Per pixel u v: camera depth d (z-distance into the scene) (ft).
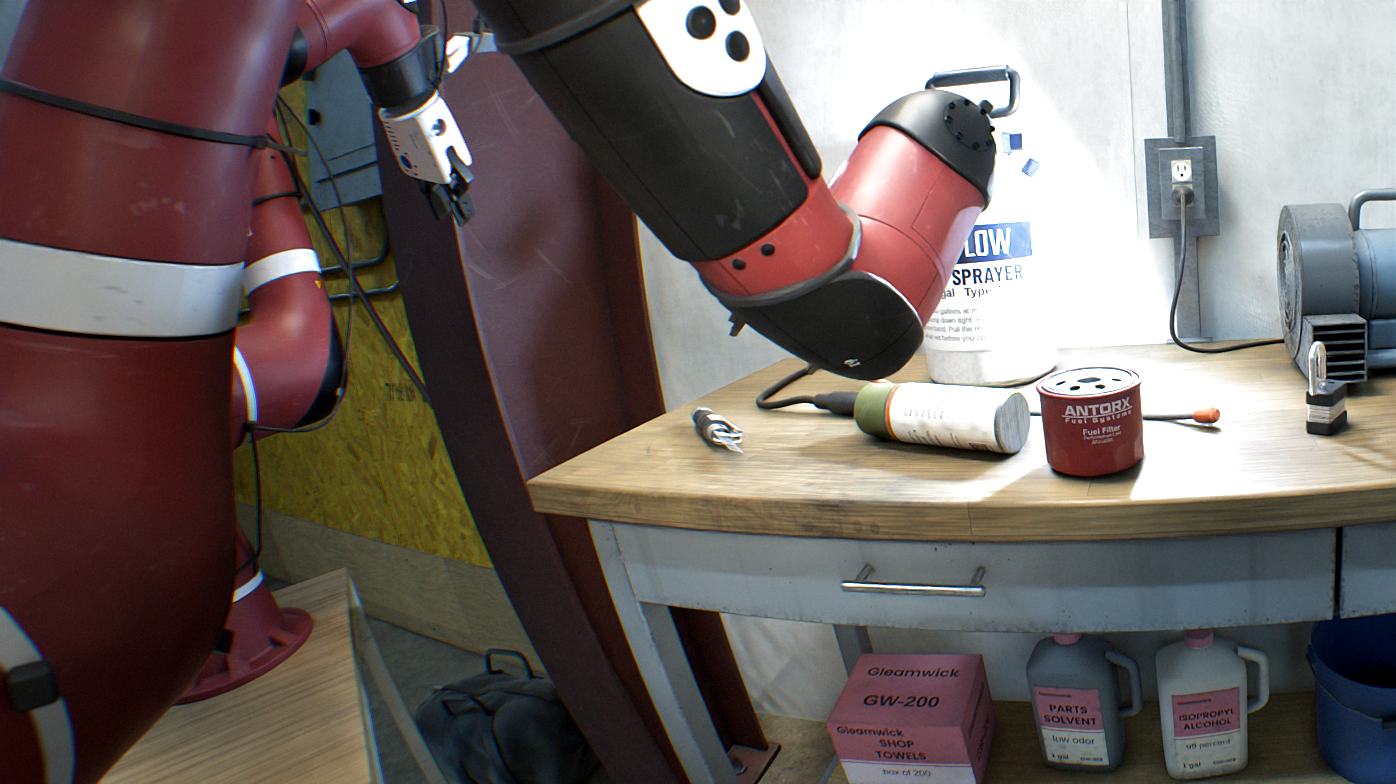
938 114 1.261
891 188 1.139
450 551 4.106
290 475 3.990
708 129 0.696
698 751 2.238
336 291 3.687
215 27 0.357
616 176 0.685
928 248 1.144
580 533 3.016
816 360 1.029
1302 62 3.744
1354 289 2.794
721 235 0.776
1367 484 1.890
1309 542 2.047
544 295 2.923
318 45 1.047
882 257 1.022
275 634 1.150
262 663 1.043
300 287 1.462
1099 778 3.416
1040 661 3.410
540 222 2.893
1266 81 3.759
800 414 2.719
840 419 2.649
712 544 2.028
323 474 3.985
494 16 0.503
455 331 2.224
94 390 0.258
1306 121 3.798
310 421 1.458
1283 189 3.861
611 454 2.171
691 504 1.864
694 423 2.581
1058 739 3.427
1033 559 2.041
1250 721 3.858
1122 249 3.908
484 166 2.476
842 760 3.142
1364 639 3.875
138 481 0.291
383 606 4.230
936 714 3.238
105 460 0.259
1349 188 3.863
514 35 0.522
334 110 2.978
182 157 0.344
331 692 1.101
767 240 0.823
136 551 0.265
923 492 1.943
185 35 0.322
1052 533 1.887
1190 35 3.712
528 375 2.773
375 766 0.988
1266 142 3.816
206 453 0.398
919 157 1.208
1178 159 3.568
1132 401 2.047
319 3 1.015
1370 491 1.883
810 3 3.626
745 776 3.704
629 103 0.621
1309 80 3.761
